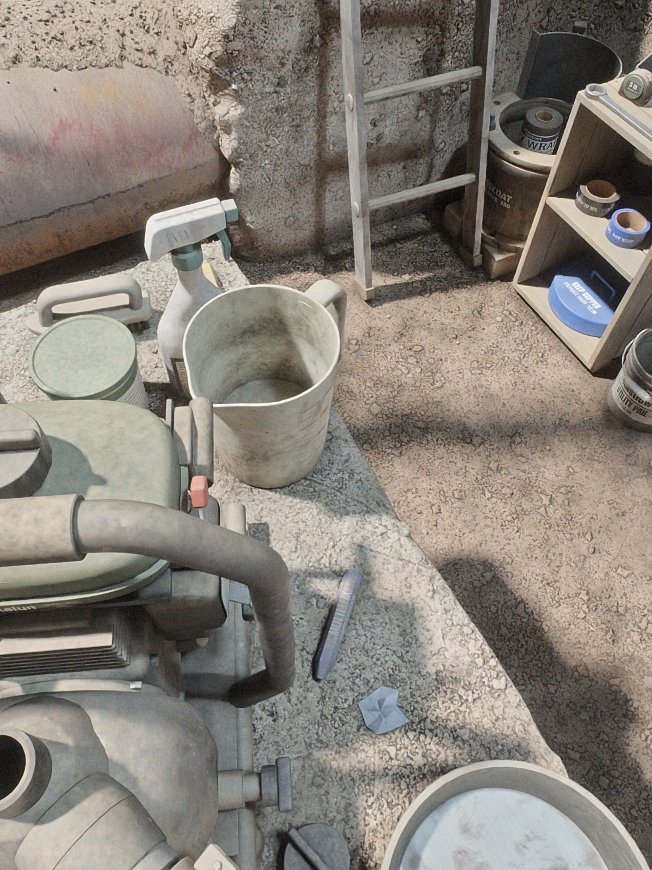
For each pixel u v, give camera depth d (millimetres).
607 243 1858
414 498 1882
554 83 2129
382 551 778
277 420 676
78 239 2065
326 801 643
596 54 2006
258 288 732
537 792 638
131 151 1920
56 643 455
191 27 1815
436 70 2114
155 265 1014
